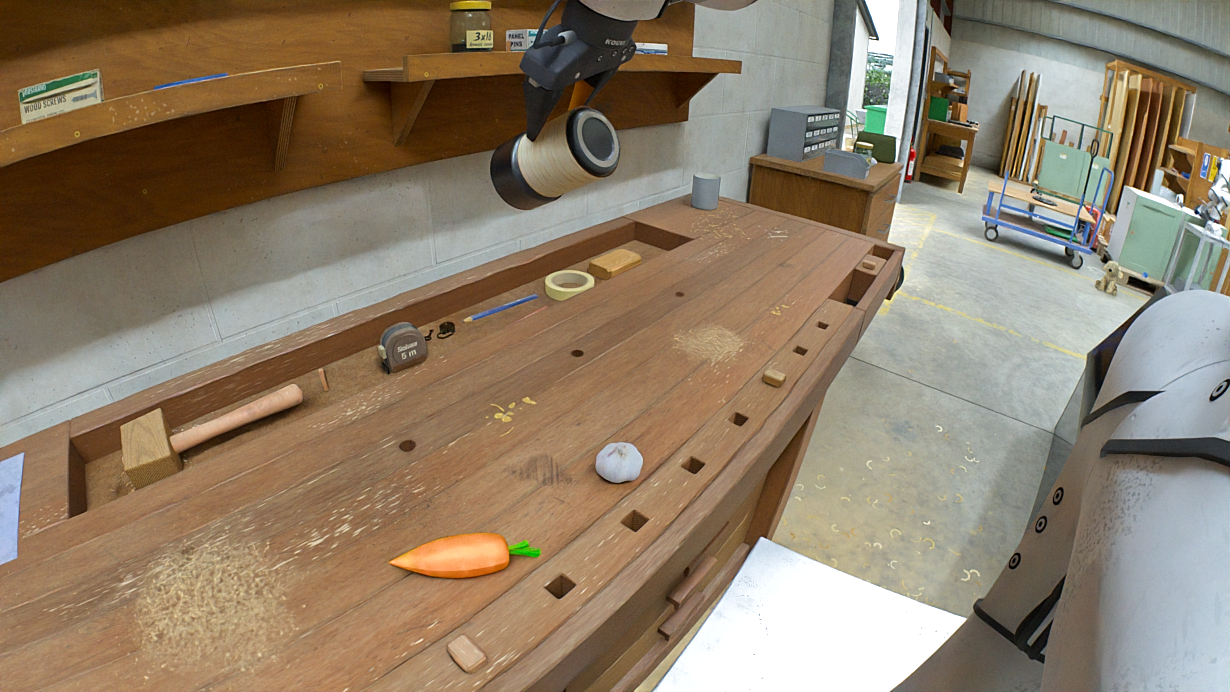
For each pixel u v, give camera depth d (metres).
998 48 7.258
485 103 0.956
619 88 1.237
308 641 0.316
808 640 0.338
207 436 0.551
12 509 0.297
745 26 1.667
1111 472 0.093
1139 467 0.079
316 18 0.656
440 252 1.007
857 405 1.969
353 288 0.875
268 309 0.752
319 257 0.806
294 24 0.633
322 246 0.805
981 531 1.273
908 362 2.255
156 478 0.457
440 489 0.510
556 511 0.495
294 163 0.707
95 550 0.315
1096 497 0.095
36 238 0.407
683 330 0.849
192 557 0.372
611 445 0.538
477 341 0.795
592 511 0.497
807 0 2.034
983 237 4.153
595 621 0.376
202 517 0.408
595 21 0.387
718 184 1.457
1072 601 0.072
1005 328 2.539
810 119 1.868
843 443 1.759
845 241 1.281
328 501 0.471
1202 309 0.103
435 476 0.528
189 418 0.607
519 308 1.011
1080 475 0.132
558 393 0.684
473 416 0.629
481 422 0.620
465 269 1.069
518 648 0.346
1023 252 3.824
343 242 0.835
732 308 0.924
